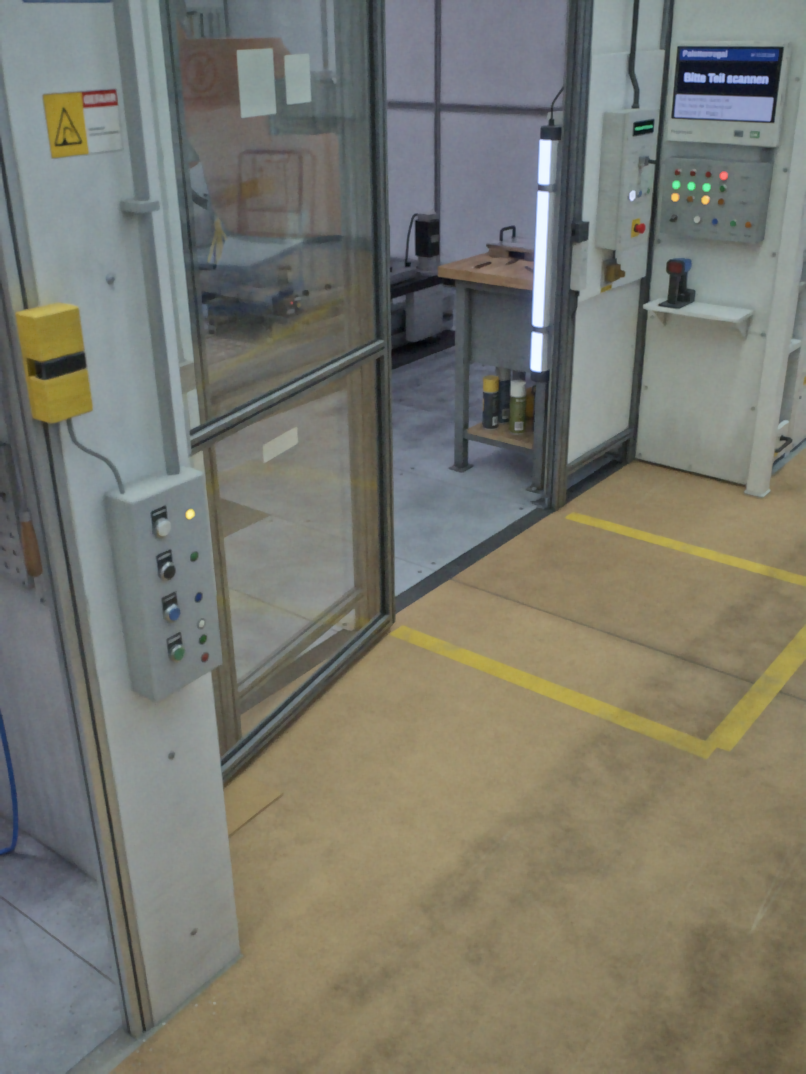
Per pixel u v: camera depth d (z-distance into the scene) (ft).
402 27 23.600
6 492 6.690
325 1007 6.938
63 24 4.576
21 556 6.857
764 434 13.786
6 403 5.988
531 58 22.008
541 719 9.741
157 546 5.485
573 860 8.114
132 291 5.217
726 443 14.376
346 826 8.486
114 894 6.233
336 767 9.154
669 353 14.428
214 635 5.998
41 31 4.506
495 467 15.117
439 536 13.138
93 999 7.008
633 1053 6.603
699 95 12.812
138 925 6.450
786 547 12.800
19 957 7.329
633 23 12.122
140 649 5.683
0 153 4.552
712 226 13.188
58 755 7.641
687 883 7.886
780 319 13.147
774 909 7.647
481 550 12.828
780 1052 6.597
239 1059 6.600
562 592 11.873
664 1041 6.678
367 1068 6.532
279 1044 6.692
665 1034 6.723
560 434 13.389
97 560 5.474
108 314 5.140
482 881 7.929
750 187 12.747
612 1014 6.862
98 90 4.788
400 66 23.976
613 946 7.362
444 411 17.280
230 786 8.918
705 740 9.430
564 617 11.381
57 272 4.862
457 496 14.223
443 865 8.084
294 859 8.161
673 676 10.345
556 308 12.788
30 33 4.470
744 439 14.199
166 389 5.371
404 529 13.329
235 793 8.836
